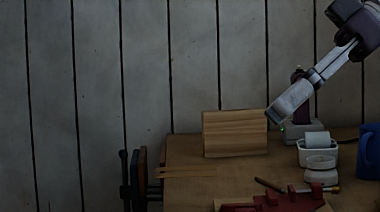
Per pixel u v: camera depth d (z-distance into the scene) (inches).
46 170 82.02
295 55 85.28
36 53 81.41
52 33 81.57
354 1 29.54
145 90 83.21
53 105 81.88
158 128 83.56
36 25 81.29
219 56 84.23
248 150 74.07
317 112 85.92
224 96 84.41
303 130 77.72
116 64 82.67
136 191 71.20
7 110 81.18
